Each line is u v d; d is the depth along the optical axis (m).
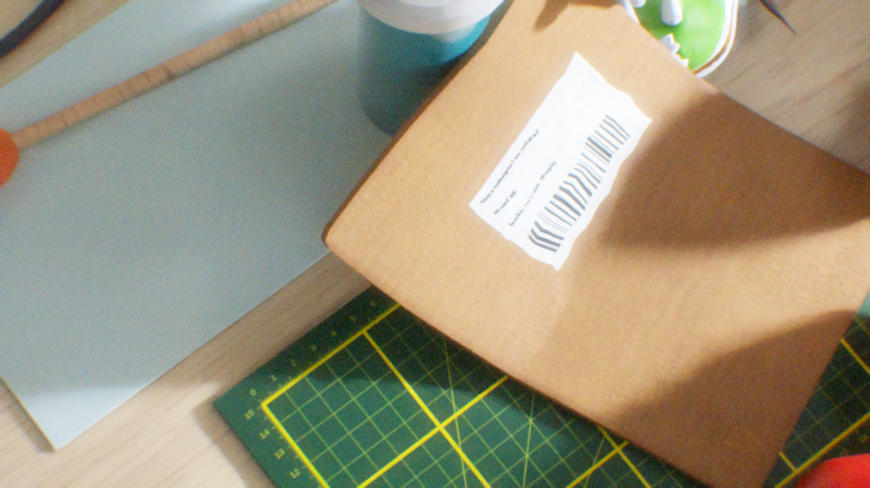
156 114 1.003
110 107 0.999
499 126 0.951
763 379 0.965
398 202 0.937
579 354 0.967
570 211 0.978
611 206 0.985
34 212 0.987
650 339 0.970
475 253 0.962
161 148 0.998
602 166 0.983
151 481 0.952
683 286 0.978
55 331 0.970
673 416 0.959
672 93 0.994
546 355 0.966
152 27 1.016
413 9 0.872
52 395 0.961
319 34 1.017
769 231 0.987
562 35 0.954
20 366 0.965
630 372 0.965
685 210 0.988
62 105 1.003
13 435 0.957
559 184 0.974
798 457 0.959
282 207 0.991
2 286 0.976
